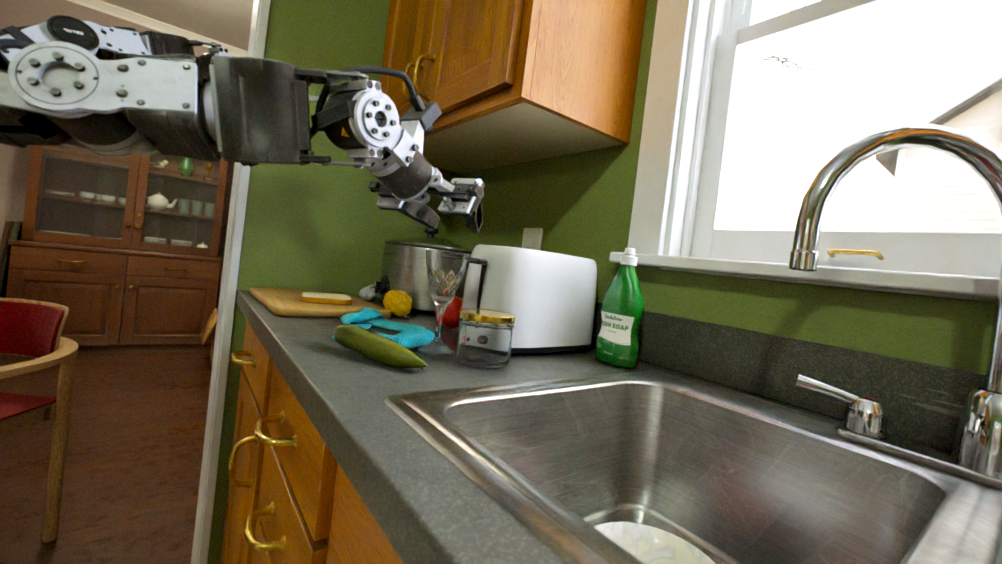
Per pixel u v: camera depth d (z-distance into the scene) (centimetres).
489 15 83.6
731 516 56.2
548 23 77.8
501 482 30.5
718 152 85.1
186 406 251.4
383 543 35.0
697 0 84.5
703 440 60.6
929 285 51.3
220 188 365.6
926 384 52.7
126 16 344.6
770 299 69.5
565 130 91.2
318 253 127.4
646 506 65.4
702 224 86.5
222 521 118.2
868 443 48.2
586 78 84.8
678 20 85.5
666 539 48.3
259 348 92.8
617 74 90.2
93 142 36.4
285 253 122.0
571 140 97.6
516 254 74.9
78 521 147.4
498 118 88.8
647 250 86.9
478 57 85.8
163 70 34.6
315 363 55.5
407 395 46.7
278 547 60.2
